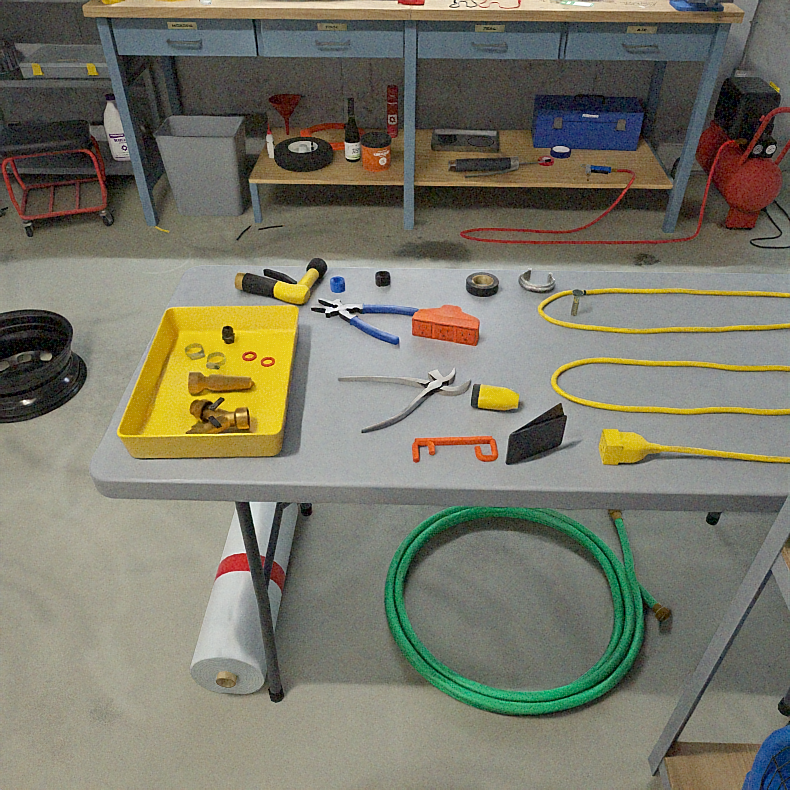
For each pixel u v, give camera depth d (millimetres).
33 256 3008
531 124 3572
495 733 1497
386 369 1238
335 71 3432
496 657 1627
